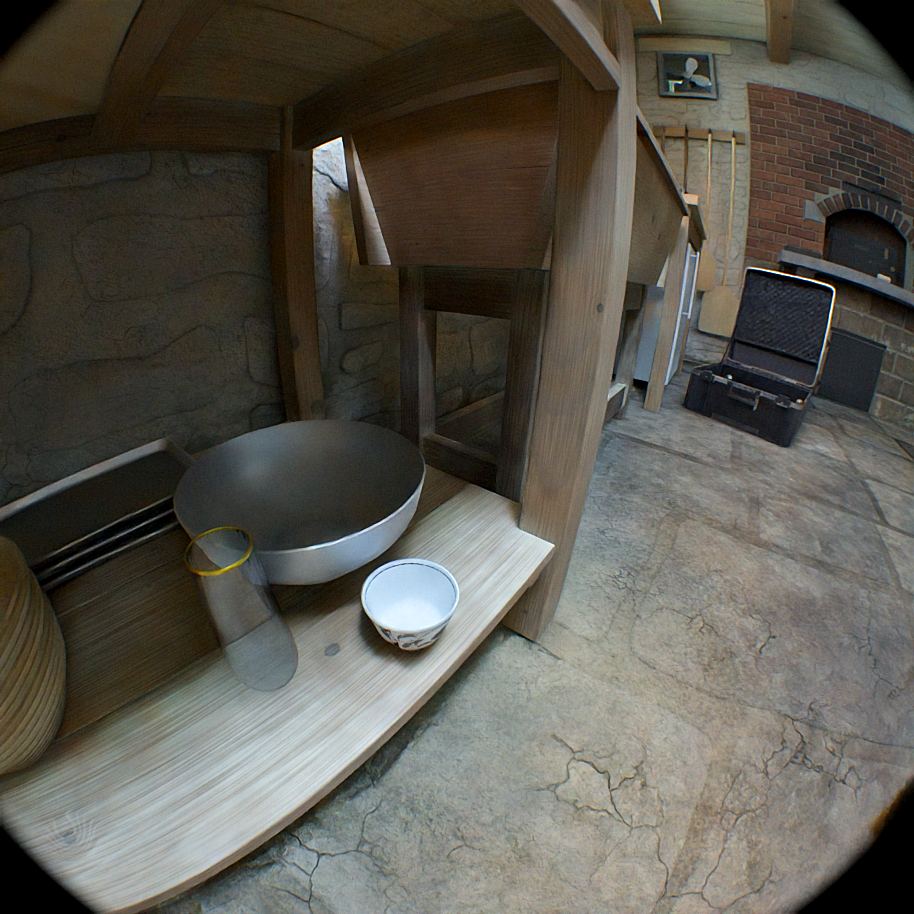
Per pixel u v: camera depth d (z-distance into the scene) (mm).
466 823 305
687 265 1513
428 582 350
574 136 288
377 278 932
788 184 1698
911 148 792
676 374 2177
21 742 108
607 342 360
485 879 241
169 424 632
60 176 325
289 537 450
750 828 223
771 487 958
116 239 449
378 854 265
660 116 2071
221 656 293
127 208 448
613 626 569
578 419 390
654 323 1709
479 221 566
